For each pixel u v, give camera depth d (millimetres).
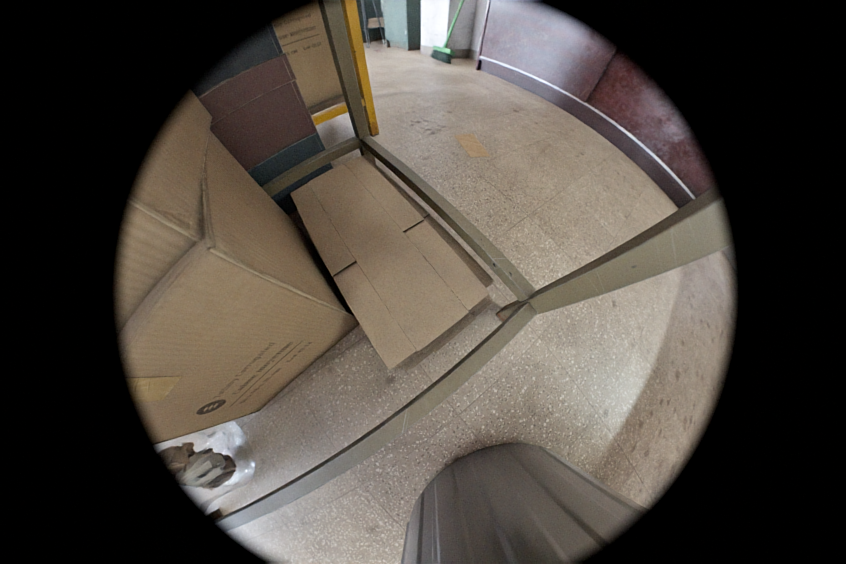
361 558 207
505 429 307
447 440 301
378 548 219
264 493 240
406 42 1114
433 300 271
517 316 244
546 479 169
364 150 406
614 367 340
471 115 654
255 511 142
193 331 92
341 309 259
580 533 83
